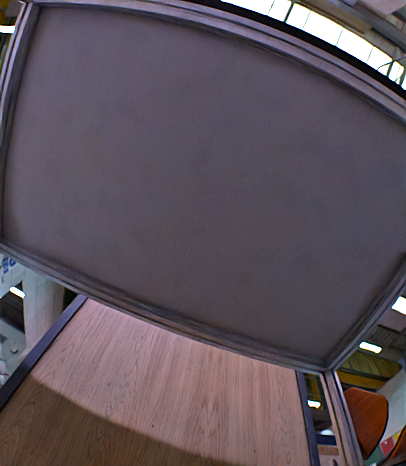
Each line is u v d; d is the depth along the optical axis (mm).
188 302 824
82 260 818
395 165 571
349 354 780
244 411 844
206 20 466
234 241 721
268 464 656
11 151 698
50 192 736
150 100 600
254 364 1091
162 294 825
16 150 694
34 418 543
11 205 776
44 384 653
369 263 690
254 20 472
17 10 3986
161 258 773
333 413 663
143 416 703
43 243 817
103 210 736
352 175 603
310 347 843
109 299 805
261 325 826
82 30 534
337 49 468
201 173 659
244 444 713
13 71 557
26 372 646
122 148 658
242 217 691
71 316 932
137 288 830
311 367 821
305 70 521
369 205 626
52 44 553
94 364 804
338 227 663
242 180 652
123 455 561
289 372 1110
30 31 524
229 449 683
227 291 788
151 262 783
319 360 851
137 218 732
